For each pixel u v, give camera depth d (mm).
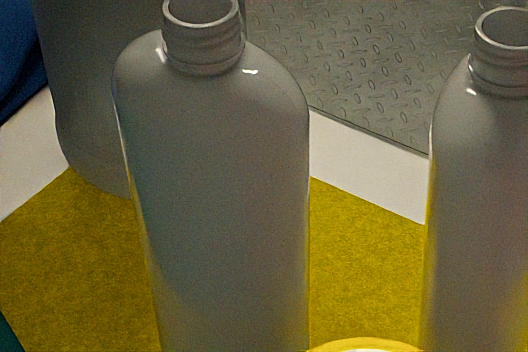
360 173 522
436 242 354
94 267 473
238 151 337
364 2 2088
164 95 335
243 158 339
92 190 506
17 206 502
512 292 362
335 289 468
